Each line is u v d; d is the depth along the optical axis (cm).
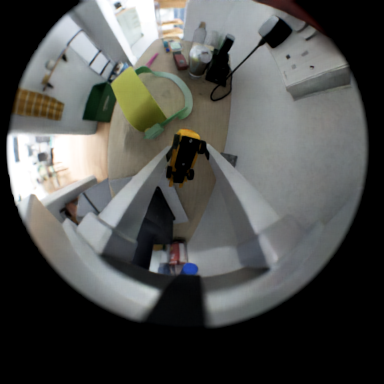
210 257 9.6
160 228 9.9
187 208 19.4
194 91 16.7
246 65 12.2
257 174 10.1
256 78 10.2
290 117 5.0
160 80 15.4
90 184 73.2
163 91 15.9
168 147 10.6
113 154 15.6
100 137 87.1
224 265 5.0
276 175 6.7
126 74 7.4
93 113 67.9
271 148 8.3
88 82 37.3
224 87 17.5
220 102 17.7
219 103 17.7
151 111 9.5
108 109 76.0
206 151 8.9
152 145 16.8
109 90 63.2
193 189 18.9
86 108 52.0
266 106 9.2
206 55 8.6
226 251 7.6
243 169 13.7
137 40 65.0
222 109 17.9
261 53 6.1
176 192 18.5
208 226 18.2
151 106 9.0
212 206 20.6
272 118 8.2
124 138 15.7
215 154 7.3
